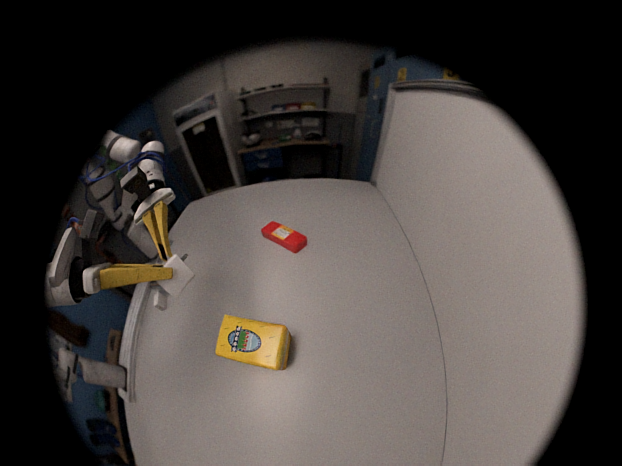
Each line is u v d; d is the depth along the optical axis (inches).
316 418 12.98
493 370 7.33
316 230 22.27
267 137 49.69
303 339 16.09
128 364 11.81
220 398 13.30
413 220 19.51
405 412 12.81
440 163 9.99
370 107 22.78
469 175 6.99
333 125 44.97
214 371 14.43
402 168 17.94
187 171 54.53
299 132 45.66
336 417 13.00
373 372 14.72
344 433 12.28
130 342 13.18
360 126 37.79
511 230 4.88
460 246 11.63
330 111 37.12
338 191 27.56
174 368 14.07
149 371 13.36
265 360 11.61
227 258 20.36
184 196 66.62
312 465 10.76
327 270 19.37
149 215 6.19
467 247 10.65
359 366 15.00
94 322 18.92
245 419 12.62
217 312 17.13
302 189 27.81
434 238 15.75
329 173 73.98
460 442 8.10
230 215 24.77
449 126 5.14
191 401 12.73
